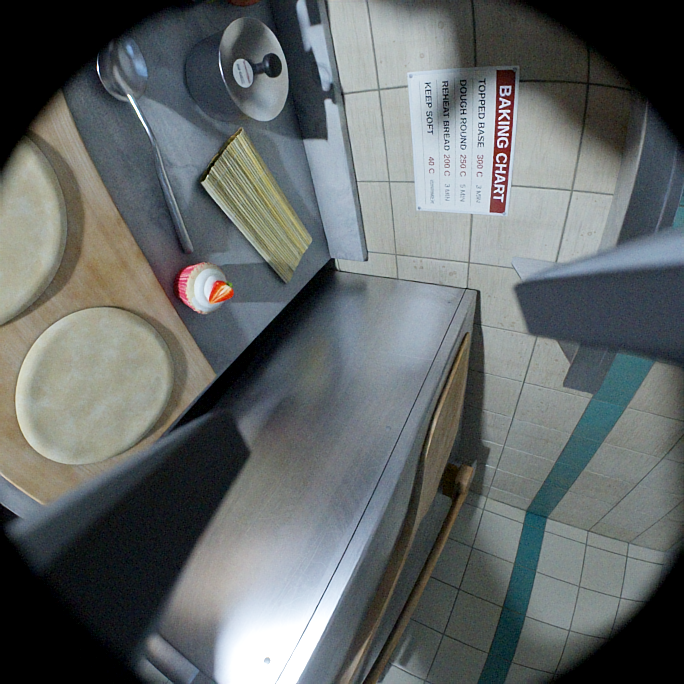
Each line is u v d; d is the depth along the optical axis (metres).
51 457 0.324
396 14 0.410
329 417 0.492
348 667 0.403
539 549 1.098
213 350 0.528
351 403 0.503
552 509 1.112
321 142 0.579
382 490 0.404
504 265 0.608
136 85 0.321
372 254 0.732
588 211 0.477
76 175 0.293
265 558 0.368
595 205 0.466
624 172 0.383
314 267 0.717
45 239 0.281
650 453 0.731
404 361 0.544
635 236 0.254
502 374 0.796
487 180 0.518
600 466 0.848
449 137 0.499
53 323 0.308
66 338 0.319
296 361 0.588
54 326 0.307
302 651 0.298
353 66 0.487
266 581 0.350
